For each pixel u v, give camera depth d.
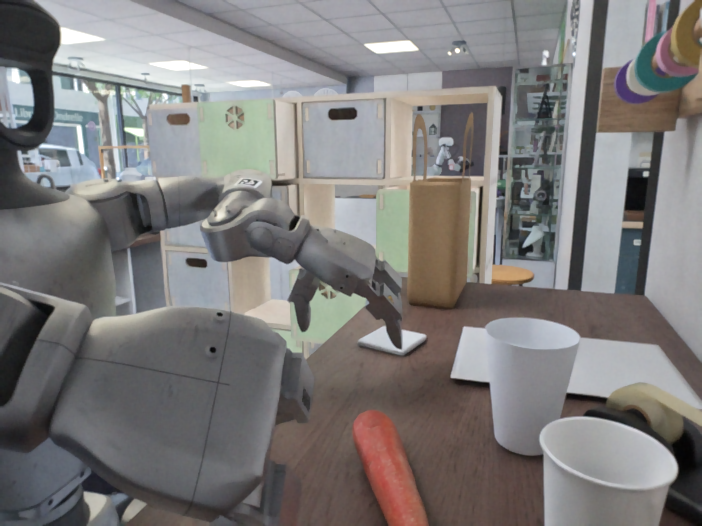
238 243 0.533
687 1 0.834
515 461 0.432
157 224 0.618
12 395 0.172
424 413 0.514
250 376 0.213
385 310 0.534
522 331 0.480
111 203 0.570
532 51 6.557
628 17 1.770
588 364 0.612
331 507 0.377
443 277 0.855
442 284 0.858
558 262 3.367
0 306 0.183
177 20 4.419
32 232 0.444
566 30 4.303
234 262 1.868
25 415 0.174
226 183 0.637
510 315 0.827
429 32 5.512
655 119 0.798
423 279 0.869
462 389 0.566
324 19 4.955
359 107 1.560
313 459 0.437
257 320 0.235
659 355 0.638
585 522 0.266
